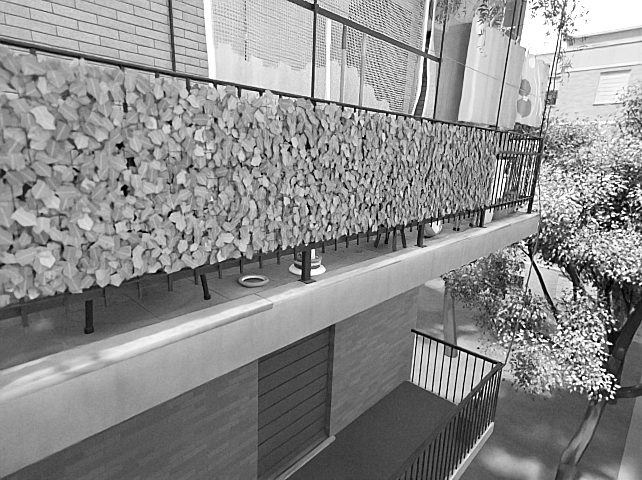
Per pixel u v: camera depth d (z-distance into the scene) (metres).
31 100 1.090
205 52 3.360
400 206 2.593
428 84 2.835
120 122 1.253
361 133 2.168
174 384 1.510
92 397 1.292
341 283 2.187
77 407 1.264
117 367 1.333
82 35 2.701
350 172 2.178
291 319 1.935
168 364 1.474
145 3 2.950
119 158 1.256
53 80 1.096
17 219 1.094
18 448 1.168
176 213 1.438
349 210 2.203
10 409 1.133
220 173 1.541
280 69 1.868
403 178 2.546
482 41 3.219
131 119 1.261
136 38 2.945
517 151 4.225
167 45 3.116
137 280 1.400
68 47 2.657
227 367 1.689
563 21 4.236
